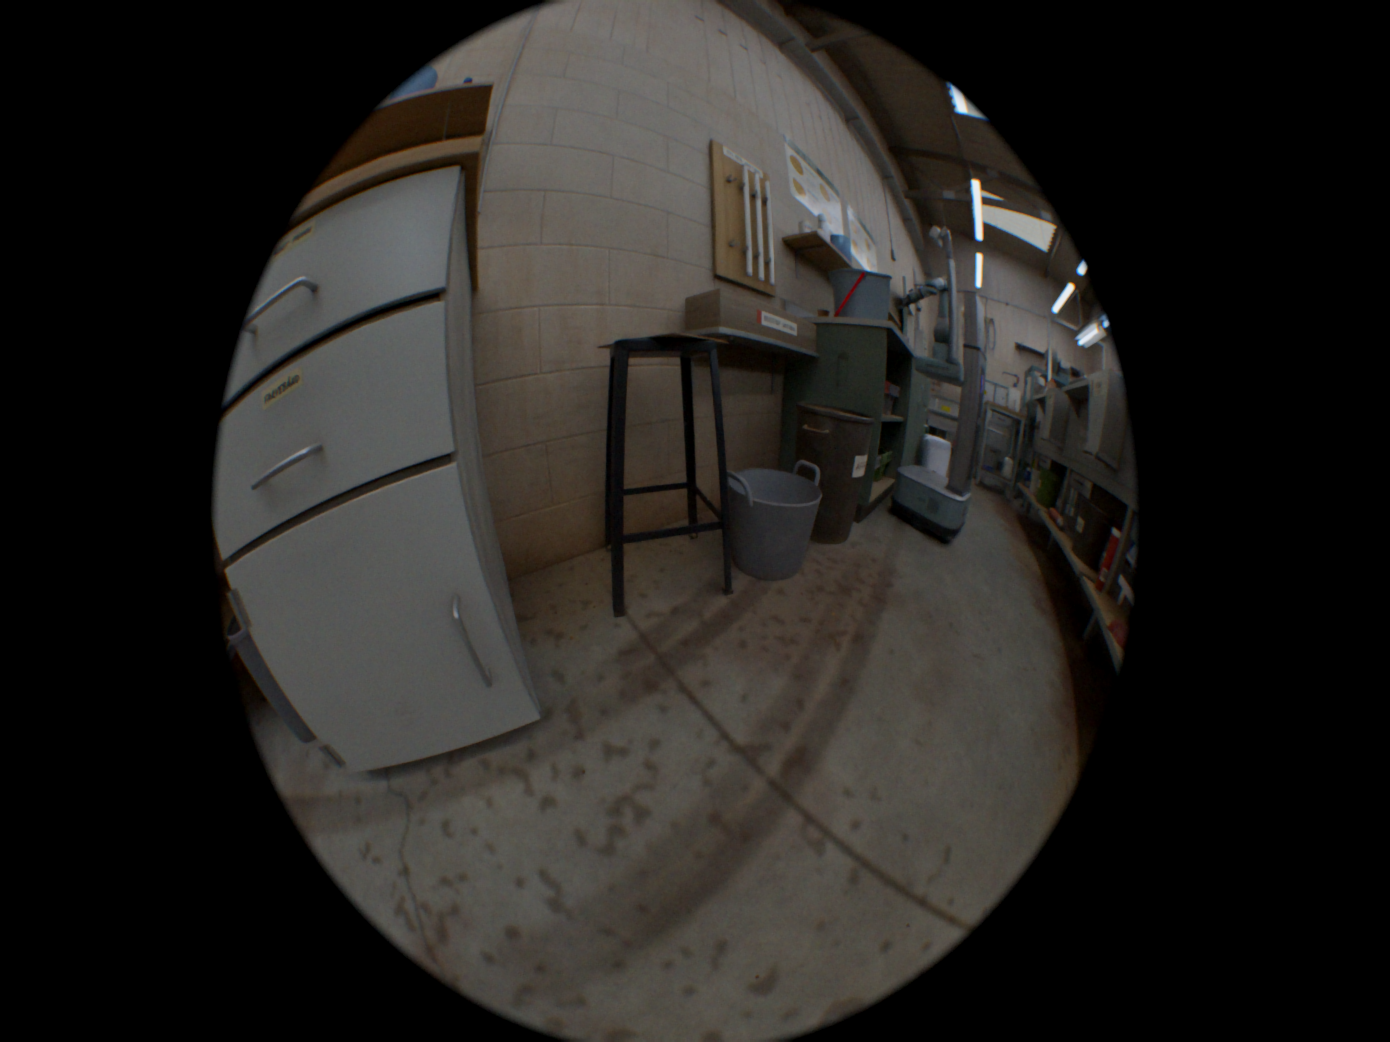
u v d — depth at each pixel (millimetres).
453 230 187
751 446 1508
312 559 158
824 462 1044
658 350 651
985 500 1700
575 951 139
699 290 1043
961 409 914
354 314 136
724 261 1025
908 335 3479
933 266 3683
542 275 698
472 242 340
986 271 2493
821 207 1291
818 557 1074
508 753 435
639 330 964
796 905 203
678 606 868
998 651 487
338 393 152
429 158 100
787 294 1345
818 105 897
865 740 443
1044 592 588
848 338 1116
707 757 473
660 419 1138
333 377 141
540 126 422
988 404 1768
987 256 2275
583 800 384
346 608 204
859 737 453
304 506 142
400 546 254
